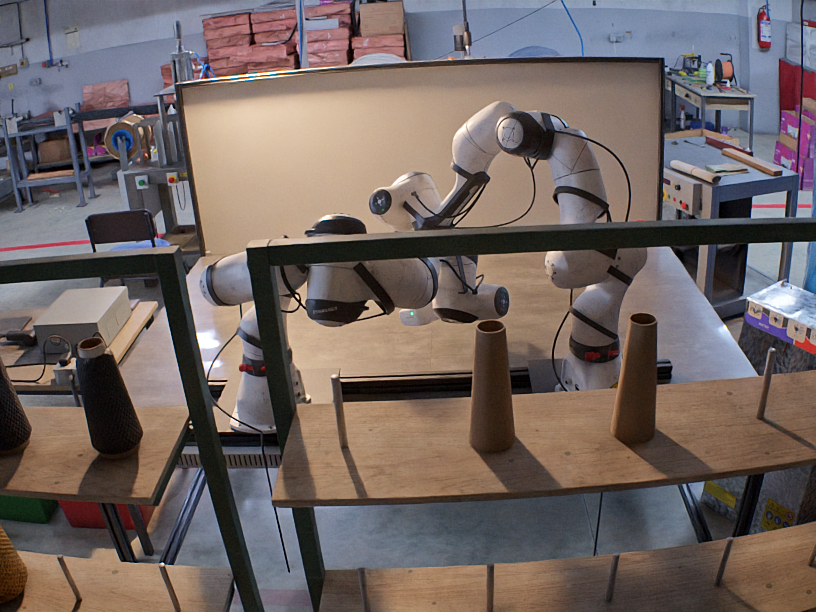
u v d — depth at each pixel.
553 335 2.189
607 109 2.685
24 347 2.574
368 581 1.247
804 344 2.187
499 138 1.707
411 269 1.499
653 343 0.930
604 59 2.592
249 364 1.792
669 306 2.300
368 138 2.779
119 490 0.955
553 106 2.693
